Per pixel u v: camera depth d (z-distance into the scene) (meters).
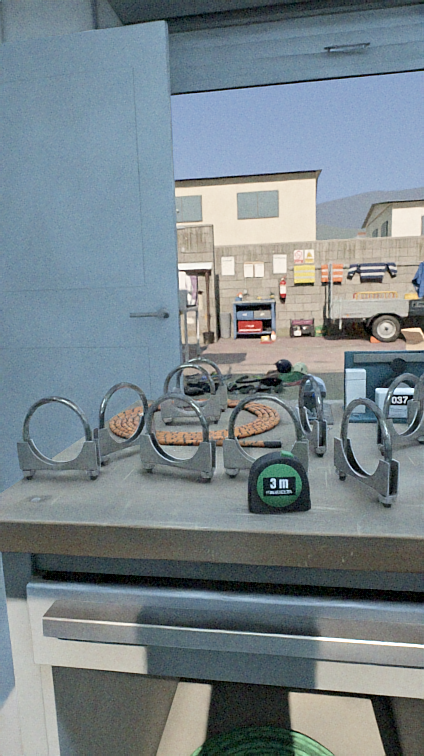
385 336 10.529
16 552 0.592
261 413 1.016
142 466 0.754
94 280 2.075
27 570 0.633
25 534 0.585
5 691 1.508
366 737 1.131
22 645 0.653
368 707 1.211
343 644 0.522
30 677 0.660
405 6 2.294
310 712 1.203
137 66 1.902
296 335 12.361
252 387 5.989
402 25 2.309
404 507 0.584
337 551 0.529
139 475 0.717
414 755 0.961
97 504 0.622
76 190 2.025
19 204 2.081
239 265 12.656
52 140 2.009
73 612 0.582
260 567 0.591
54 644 0.619
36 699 0.664
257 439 0.871
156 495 0.643
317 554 0.533
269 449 0.814
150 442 0.707
